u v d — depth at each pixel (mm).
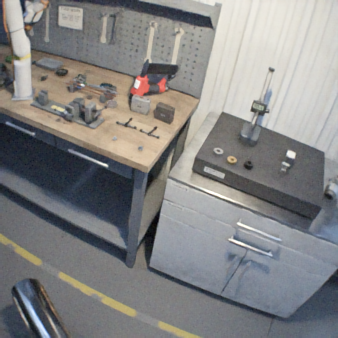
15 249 1938
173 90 1895
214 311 1864
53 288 1800
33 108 1571
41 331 1235
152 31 1700
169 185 1485
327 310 1921
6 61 1914
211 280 1801
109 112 1632
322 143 1758
